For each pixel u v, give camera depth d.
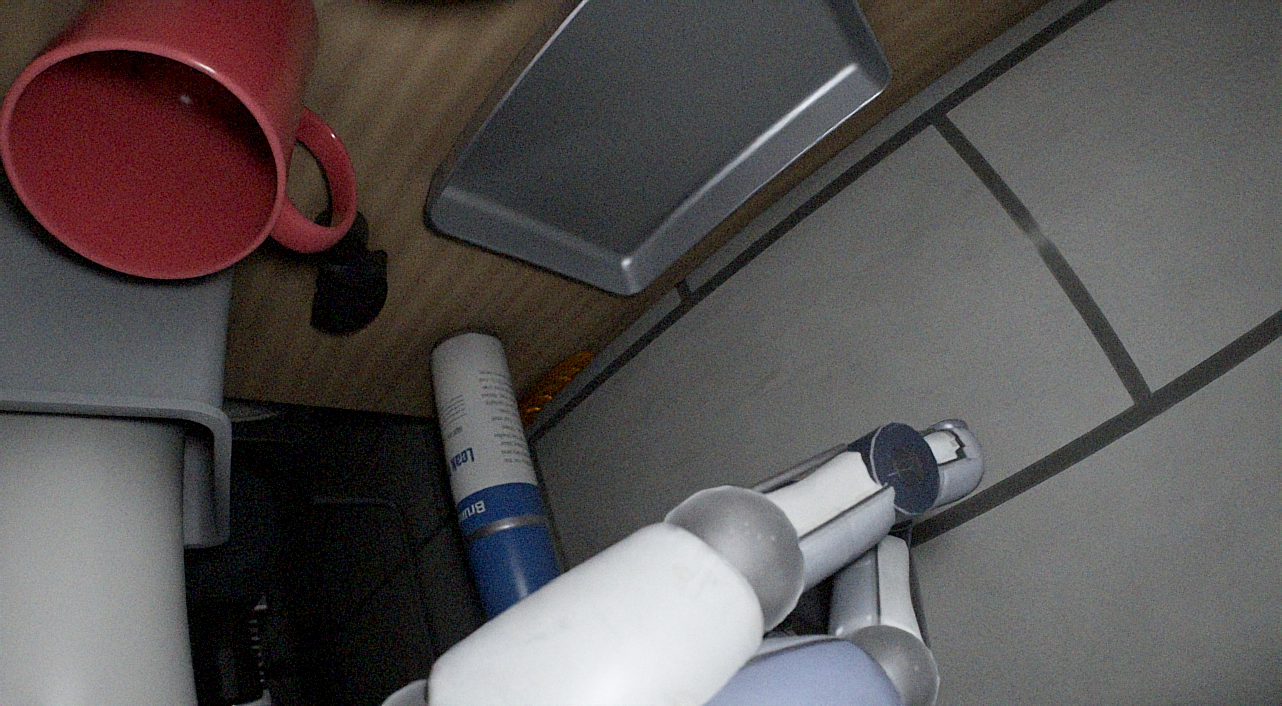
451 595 0.591
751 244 0.369
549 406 0.491
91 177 0.093
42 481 0.093
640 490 0.414
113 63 0.097
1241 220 0.186
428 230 0.260
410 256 0.270
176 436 0.157
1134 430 0.222
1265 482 0.179
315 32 0.136
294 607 1.177
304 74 0.126
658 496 0.403
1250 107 0.177
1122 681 0.212
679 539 0.064
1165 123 0.208
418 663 0.651
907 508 0.082
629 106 0.240
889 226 0.309
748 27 0.219
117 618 0.103
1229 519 0.189
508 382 0.354
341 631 0.884
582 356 0.432
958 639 0.268
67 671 0.082
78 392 0.101
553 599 0.055
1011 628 0.251
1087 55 0.232
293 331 0.272
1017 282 0.262
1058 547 0.241
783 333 0.349
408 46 0.168
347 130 0.186
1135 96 0.217
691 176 0.302
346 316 0.253
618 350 0.440
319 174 0.197
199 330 0.143
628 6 0.190
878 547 0.094
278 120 0.104
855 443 0.090
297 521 1.144
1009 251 0.265
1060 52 0.242
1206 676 0.186
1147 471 0.217
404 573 0.681
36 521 0.088
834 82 0.264
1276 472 0.175
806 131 0.277
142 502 0.127
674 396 0.401
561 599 0.055
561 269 0.297
